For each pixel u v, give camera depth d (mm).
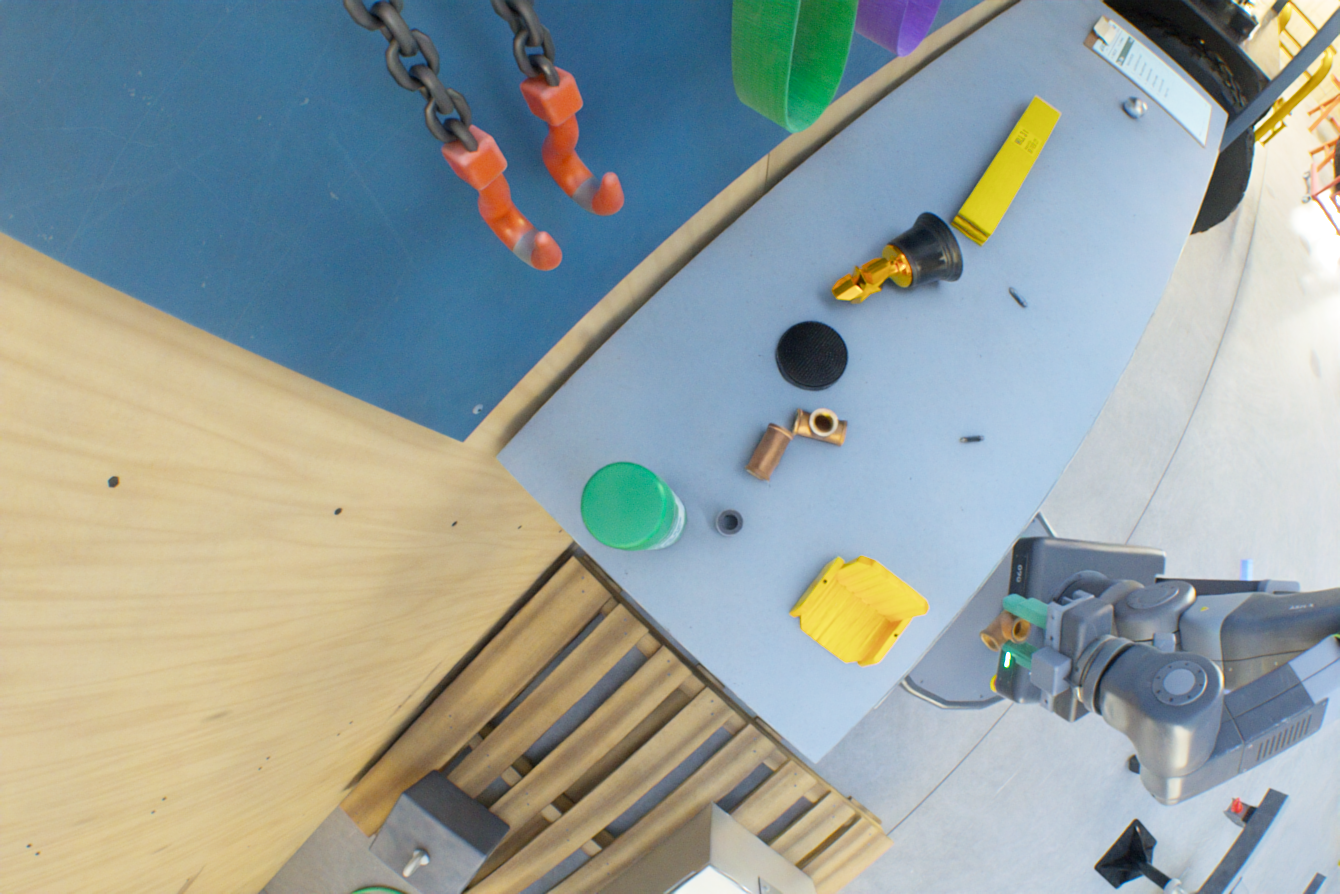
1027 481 572
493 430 605
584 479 607
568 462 611
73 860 263
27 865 169
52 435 153
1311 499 1309
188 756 449
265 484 343
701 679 1338
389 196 251
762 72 313
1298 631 283
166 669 341
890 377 598
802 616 566
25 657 171
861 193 630
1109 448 1428
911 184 628
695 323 621
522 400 609
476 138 202
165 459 241
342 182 219
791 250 625
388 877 1405
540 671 1447
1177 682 275
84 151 90
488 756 1300
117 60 77
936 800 1340
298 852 1430
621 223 461
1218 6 526
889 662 560
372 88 189
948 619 561
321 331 282
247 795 699
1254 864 1096
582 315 539
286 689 594
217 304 203
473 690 1325
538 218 370
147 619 291
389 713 1148
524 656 1328
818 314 613
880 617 560
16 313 103
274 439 323
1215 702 240
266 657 499
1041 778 1317
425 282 329
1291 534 1307
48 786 211
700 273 629
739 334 616
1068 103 634
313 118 177
